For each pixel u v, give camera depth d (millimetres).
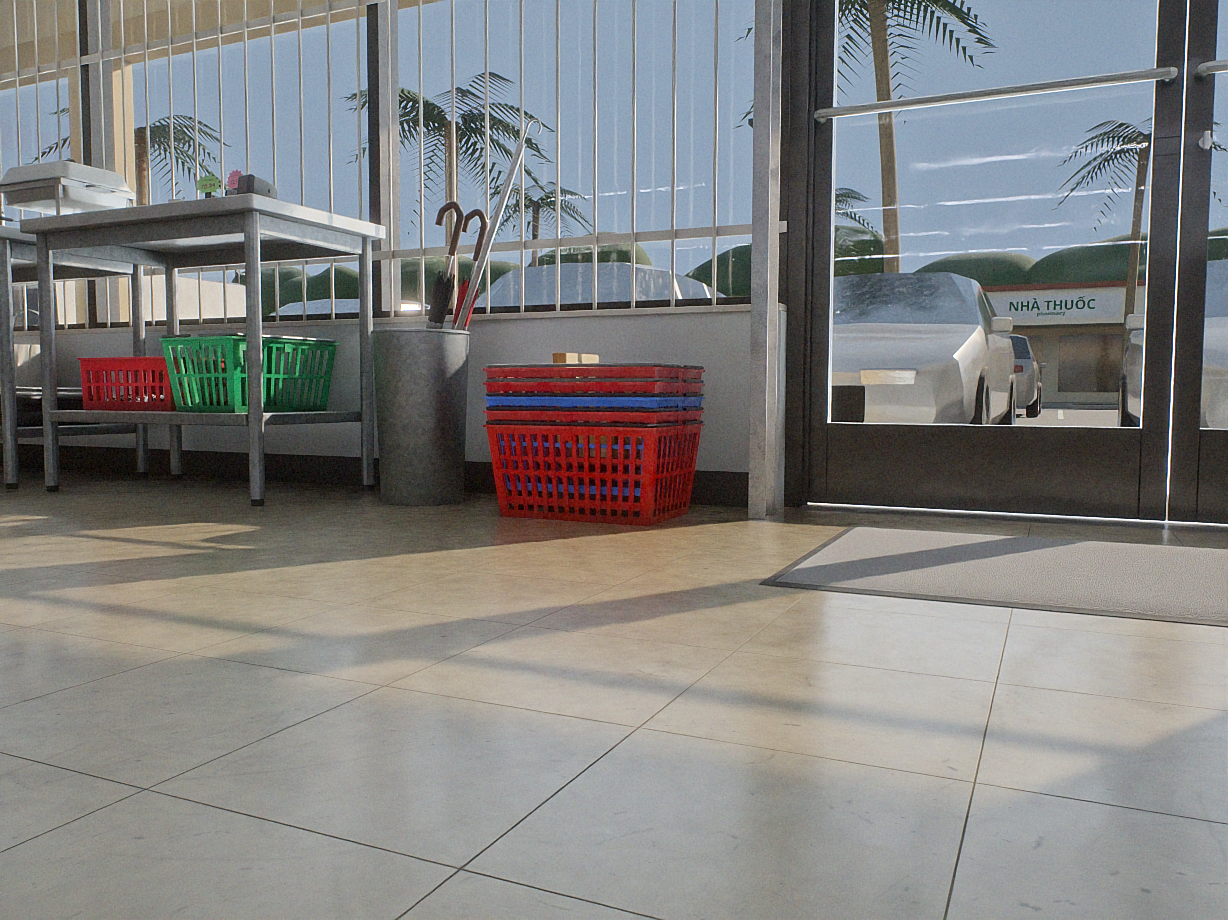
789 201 2669
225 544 2026
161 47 3623
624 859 665
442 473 2738
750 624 1341
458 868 652
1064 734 912
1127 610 1408
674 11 2746
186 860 661
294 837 696
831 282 2684
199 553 1913
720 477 2734
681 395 2423
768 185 2408
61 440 3931
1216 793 778
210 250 3376
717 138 2723
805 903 608
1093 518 2456
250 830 707
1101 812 742
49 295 3036
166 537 2120
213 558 1856
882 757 853
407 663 1143
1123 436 2384
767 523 2379
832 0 2620
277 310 3442
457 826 715
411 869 650
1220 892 623
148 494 3000
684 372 2440
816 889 625
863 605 1463
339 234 2977
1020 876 643
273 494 3012
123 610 1414
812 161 2652
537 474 2428
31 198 3359
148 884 629
